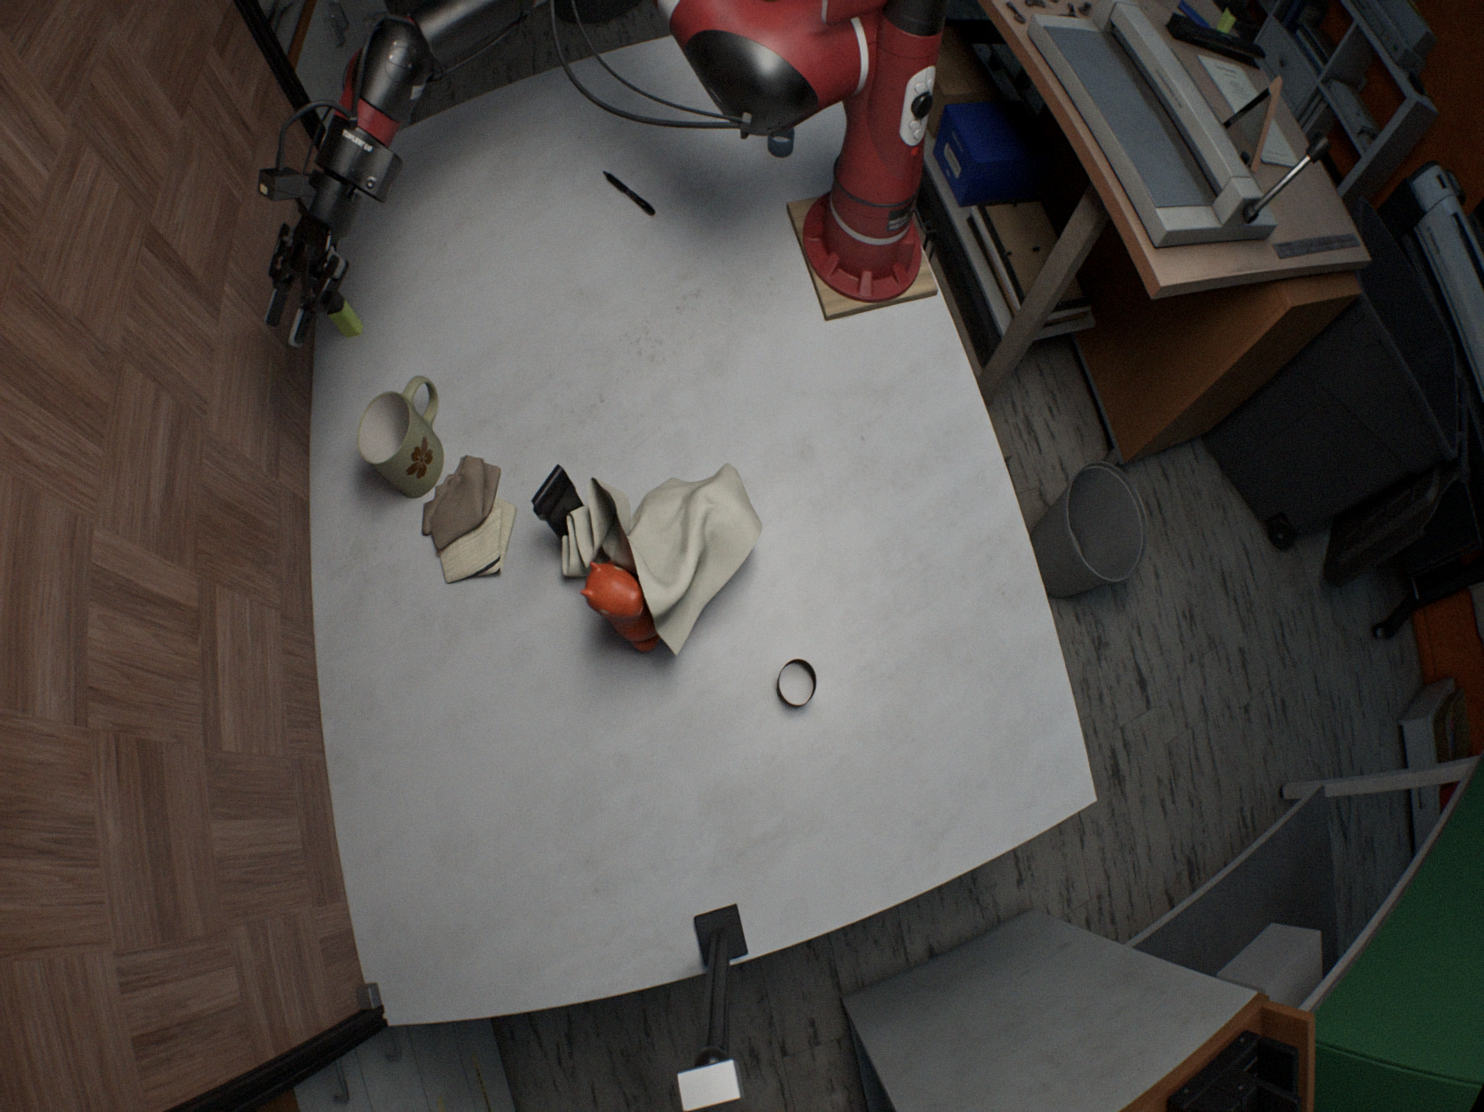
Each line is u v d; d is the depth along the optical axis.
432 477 0.889
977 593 0.851
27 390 0.319
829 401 0.926
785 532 0.877
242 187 0.748
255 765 0.631
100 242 0.425
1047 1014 0.909
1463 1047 0.212
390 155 0.591
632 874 0.767
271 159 0.841
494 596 0.861
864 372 0.938
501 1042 1.371
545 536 0.881
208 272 0.658
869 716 0.813
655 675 0.831
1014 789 0.781
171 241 0.568
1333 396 1.179
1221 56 1.014
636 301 0.976
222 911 0.490
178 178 0.575
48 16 0.258
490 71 2.237
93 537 0.412
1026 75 1.986
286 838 0.654
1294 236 0.862
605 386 0.938
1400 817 1.358
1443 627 1.365
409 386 0.831
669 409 0.927
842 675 0.827
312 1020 0.575
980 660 0.827
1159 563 1.665
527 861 0.770
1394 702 1.483
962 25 1.768
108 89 0.399
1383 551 1.157
